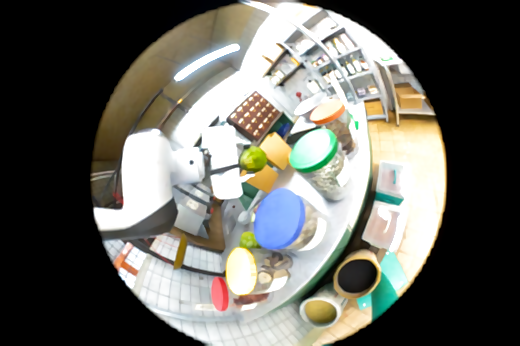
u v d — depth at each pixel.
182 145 1.235
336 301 0.137
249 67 1.209
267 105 1.587
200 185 1.054
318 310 0.150
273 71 1.184
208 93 1.234
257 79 1.500
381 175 0.344
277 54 0.709
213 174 0.200
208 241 0.556
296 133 0.466
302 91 1.391
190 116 1.193
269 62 0.902
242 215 0.528
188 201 0.566
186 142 1.264
